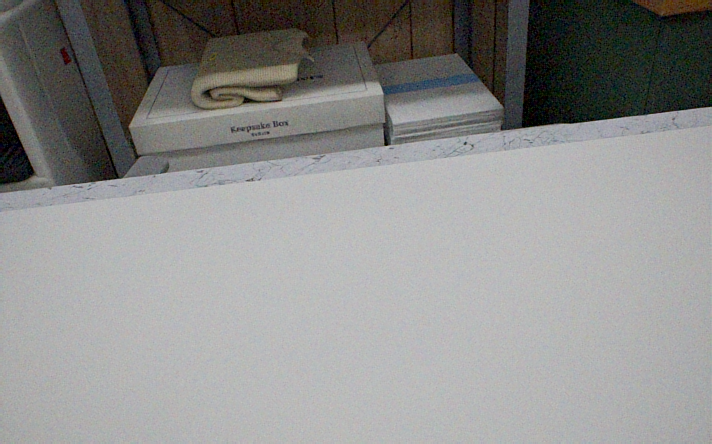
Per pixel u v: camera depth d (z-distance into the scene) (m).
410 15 1.454
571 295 0.360
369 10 1.438
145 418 0.316
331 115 1.167
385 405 0.308
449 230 0.427
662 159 0.476
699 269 0.367
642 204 0.429
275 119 1.161
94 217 0.492
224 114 1.148
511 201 0.449
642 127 0.528
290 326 0.363
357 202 0.470
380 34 1.450
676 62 0.866
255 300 0.386
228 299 0.389
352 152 0.544
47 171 1.143
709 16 0.834
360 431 0.296
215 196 0.500
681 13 0.793
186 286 0.405
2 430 0.320
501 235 0.416
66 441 0.309
